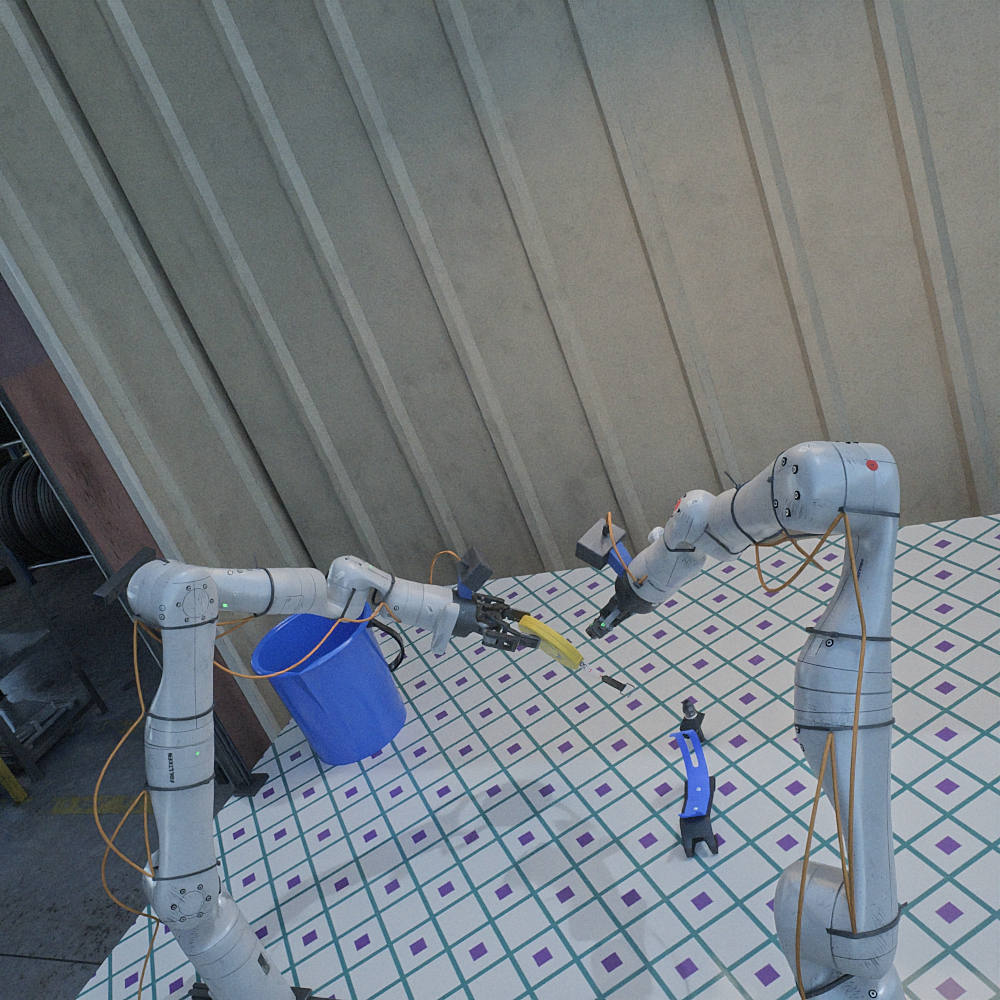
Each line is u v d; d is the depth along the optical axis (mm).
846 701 923
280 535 3282
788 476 958
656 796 1647
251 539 3188
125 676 4834
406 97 2474
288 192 2689
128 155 2846
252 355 3046
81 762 4207
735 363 2514
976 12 1977
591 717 1902
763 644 1904
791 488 952
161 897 1335
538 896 1549
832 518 937
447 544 3105
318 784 2042
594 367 2658
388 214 2650
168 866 1333
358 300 2815
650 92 2267
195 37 2594
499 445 2853
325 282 2824
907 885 1323
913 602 1848
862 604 943
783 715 1707
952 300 2233
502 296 2651
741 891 1415
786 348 2449
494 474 2947
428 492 3029
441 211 2592
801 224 2292
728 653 1920
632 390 2652
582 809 1685
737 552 1222
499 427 2829
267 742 3131
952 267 2217
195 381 3071
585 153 2387
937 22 2008
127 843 3528
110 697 4682
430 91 2445
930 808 1420
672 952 1367
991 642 1676
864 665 925
